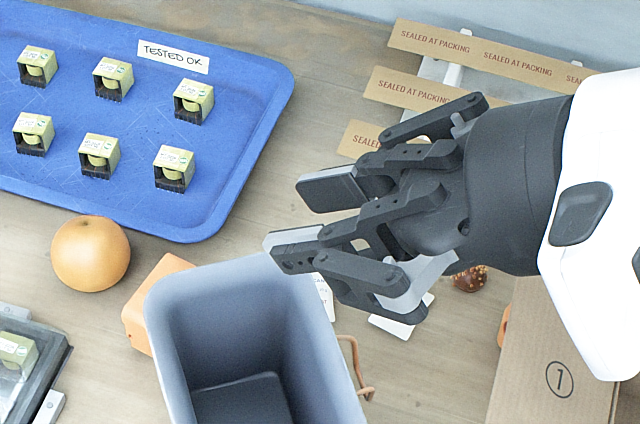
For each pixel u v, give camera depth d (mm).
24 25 1255
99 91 1185
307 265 558
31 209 1140
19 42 1258
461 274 1021
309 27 1221
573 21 1111
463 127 537
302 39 1213
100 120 1184
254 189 1119
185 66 1196
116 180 1142
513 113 460
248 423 995
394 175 544
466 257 485
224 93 1183
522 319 803
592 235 391
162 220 1111
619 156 399
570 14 1105
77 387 1036
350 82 1175
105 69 1170
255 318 952
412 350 1013
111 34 1214
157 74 1207
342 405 848
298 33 1219
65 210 1134
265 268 913
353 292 530
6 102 1214
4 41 1262
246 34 1226
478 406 979
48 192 1106
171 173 1104
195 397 1013
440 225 489
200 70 1191
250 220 1101
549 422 784
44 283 1095
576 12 1099
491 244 471
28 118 1149
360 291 508
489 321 1017
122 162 1152
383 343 1020
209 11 1251
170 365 880
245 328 958
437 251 486
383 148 566
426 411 983
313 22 1224
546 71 1084
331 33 1213
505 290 1031
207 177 1130
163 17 1254
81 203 1094
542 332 807
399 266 500
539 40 1156
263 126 1115
